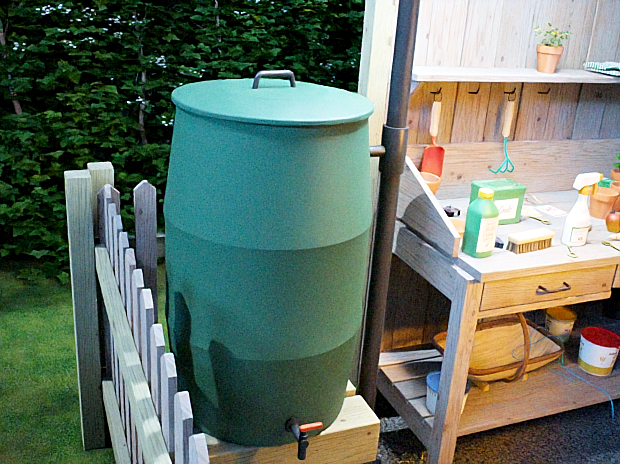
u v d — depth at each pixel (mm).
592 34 2541
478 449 2572
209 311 1703
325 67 3763
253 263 1624
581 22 2506
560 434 2690
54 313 3290
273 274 1634
